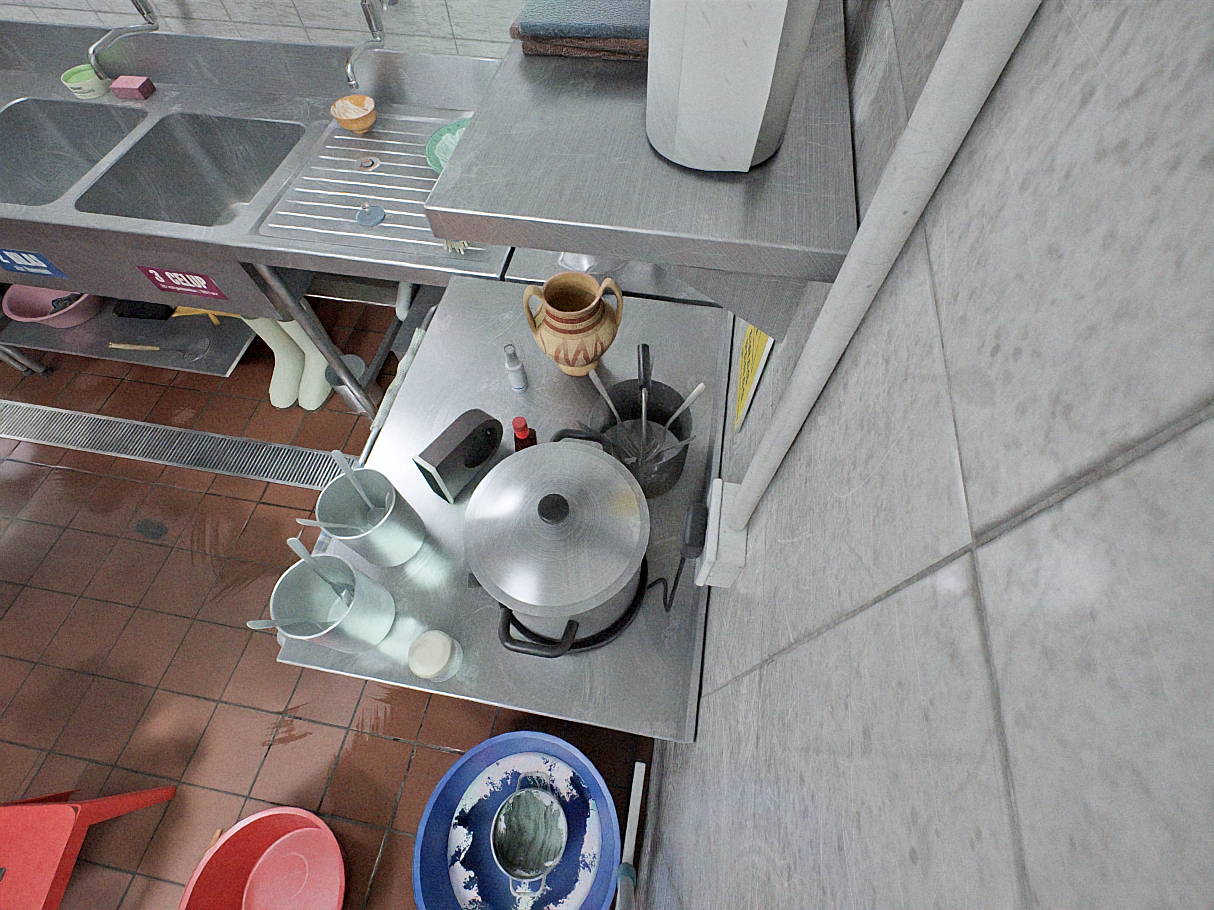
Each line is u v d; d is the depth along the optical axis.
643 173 0.307
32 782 1.429
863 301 0.237
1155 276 0.100
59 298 1.980
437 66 1.367
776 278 0.390
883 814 0.171
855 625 0.215
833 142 0.319
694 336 1.052
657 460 0.850
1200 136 0.095
